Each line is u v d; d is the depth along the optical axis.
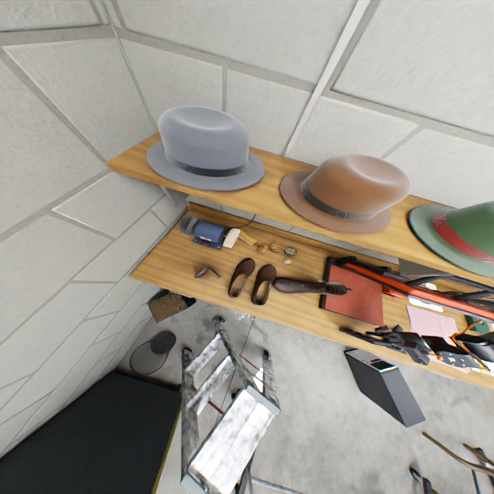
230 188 0.310
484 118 0.247
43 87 0.238
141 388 0.998
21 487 0.486
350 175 0.241
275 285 0.705
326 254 0.877
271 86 0.286
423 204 0.393
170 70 0.308
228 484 0.520
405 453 1.132
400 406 0.998
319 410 1.181
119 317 0.811
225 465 0.539
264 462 1.015
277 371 1.263
